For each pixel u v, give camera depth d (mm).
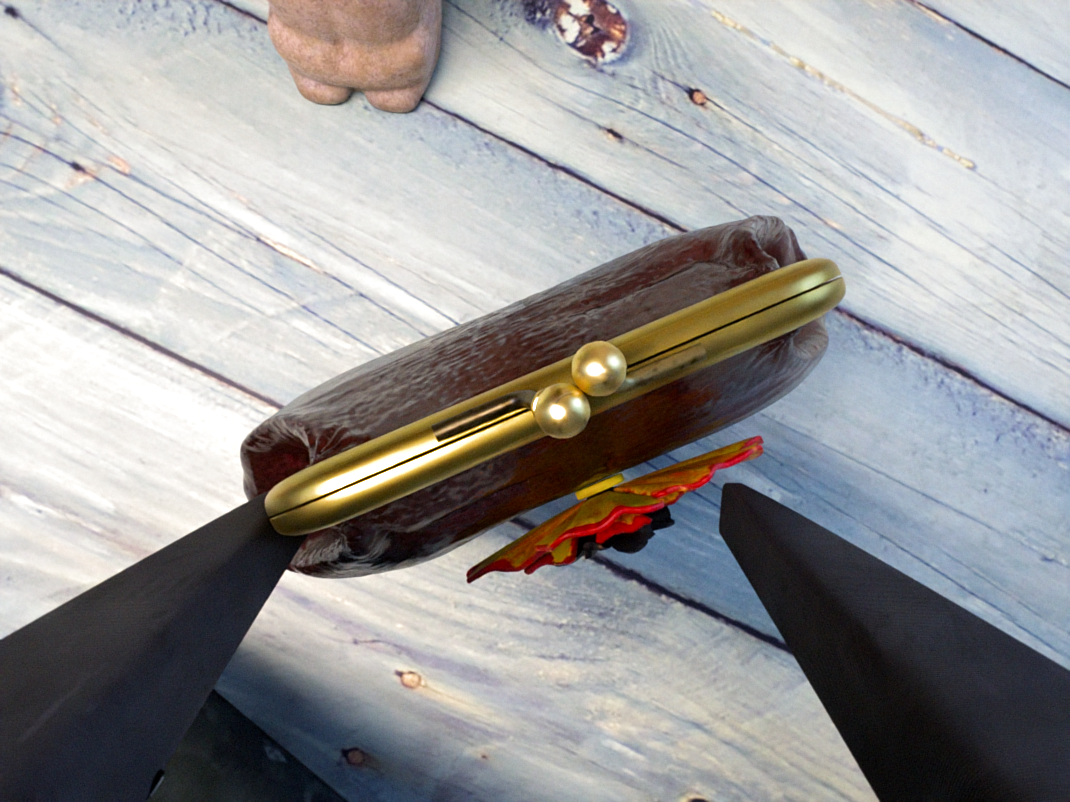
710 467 145
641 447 150
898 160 231
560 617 224
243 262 219
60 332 216
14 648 85
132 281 217
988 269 232
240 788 190
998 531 233
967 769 69
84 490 216
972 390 232
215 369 219
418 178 222
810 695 229
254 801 190
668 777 226
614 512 138
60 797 68
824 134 229
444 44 222
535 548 150
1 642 87
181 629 94
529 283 224
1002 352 233
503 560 158
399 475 114
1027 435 233
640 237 226
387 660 222
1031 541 233
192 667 97
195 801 174
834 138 229
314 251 220
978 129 232
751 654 228
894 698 82
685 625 227
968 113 232
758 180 228
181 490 218
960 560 232
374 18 181
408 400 134
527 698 224
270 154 219
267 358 219
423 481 116
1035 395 233
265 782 199
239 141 219
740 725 228
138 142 217
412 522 136
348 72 200
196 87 218
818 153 229
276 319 220
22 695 76
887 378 230
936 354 231
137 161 217
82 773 71
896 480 231
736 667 228
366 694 221
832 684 98
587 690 225
